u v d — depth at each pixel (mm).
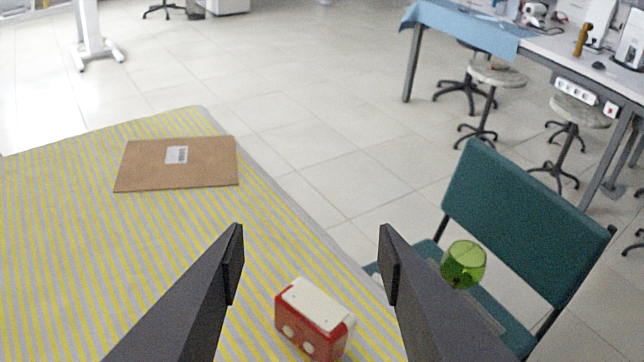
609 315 1613
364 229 1967
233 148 1043
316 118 2788
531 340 952
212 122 1148
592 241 796
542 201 889
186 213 845
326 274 748
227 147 1044
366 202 2127
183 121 1139
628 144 2229
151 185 901
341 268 763
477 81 3613
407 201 2159
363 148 2539
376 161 2433
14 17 4399
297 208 888
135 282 692
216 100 2897
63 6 4714
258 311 673
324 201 2108
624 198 2351
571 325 1572
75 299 645
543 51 2070
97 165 949
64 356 558
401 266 135
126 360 84
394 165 2416
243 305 679
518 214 946
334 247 805
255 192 917
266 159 2362
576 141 2894
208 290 117
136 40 3848
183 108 1200
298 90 3118
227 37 4007
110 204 844
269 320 661
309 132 2635
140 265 724
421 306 109
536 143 2796
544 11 2469
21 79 3061
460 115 3020
